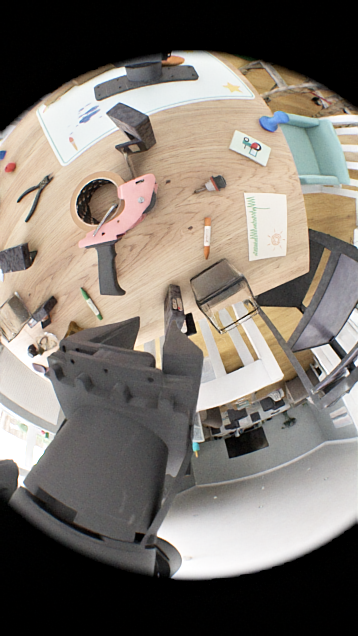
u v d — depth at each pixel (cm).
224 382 40.6
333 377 45.0
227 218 25.4
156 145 14.7
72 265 25.2
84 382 5.3
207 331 54.5
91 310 32.7
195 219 24.9
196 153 16.7
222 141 15.1
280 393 322.0
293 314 158.2
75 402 5.5
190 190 21.3
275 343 187.3
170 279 31.8
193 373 7.6
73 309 31.5
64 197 16.2
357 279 51.6
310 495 58.1
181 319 24.3
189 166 18.3
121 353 6.9
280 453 315.2
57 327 33.6
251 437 399.2
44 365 42.9
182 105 8.7
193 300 35.9
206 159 17.6
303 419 362.6
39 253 20.9
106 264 23.0
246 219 25.7
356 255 32.2
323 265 121.0
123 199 16.5
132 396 5.8
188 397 5.8
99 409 5.2
